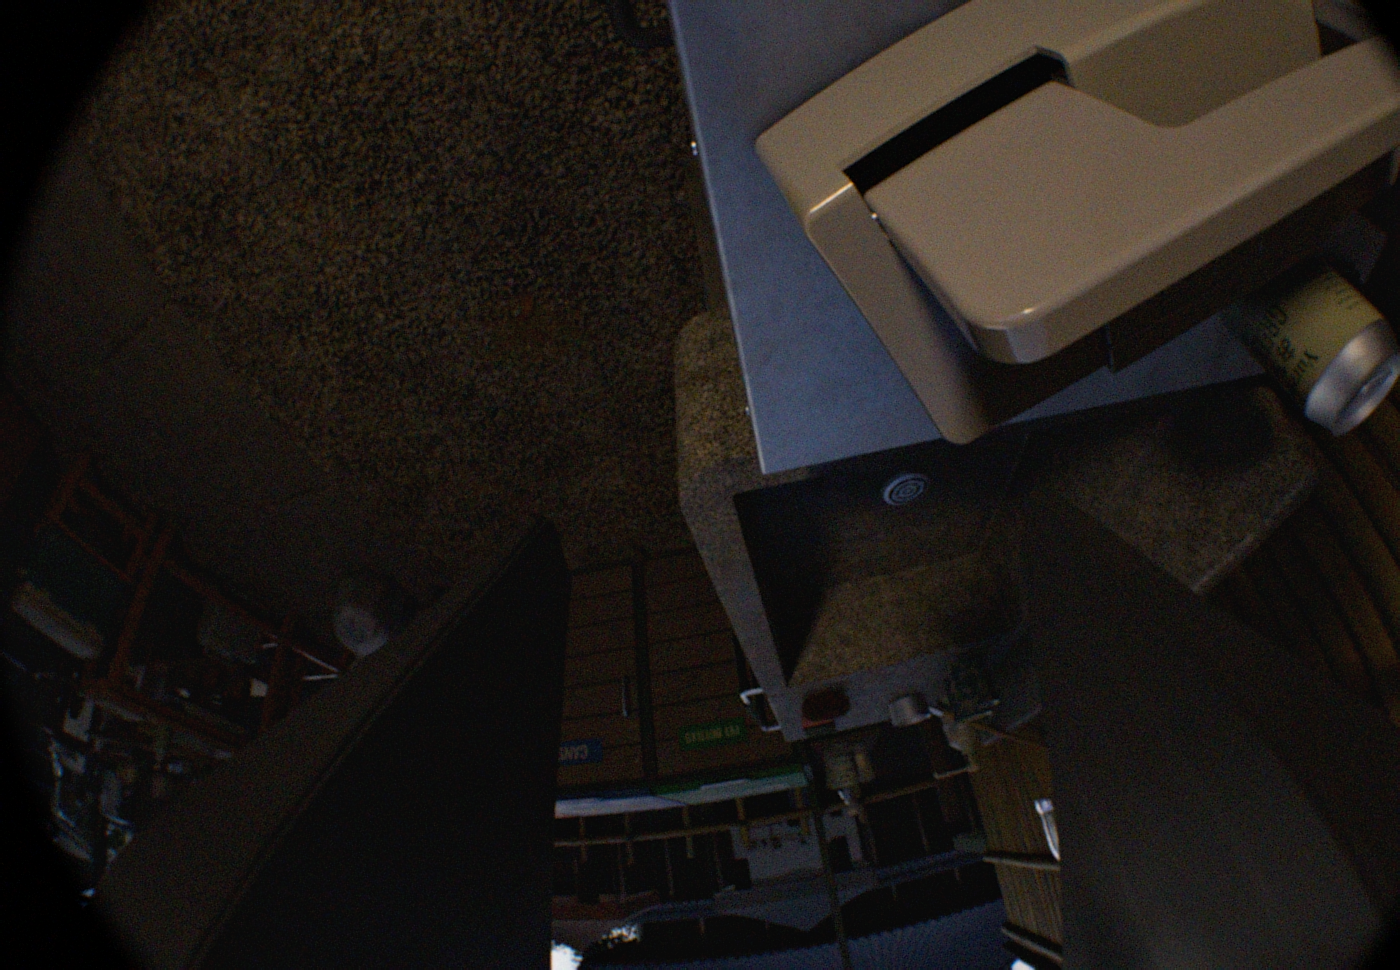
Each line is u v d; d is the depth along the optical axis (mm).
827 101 120
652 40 183
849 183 94
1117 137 65
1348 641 304
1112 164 64
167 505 1202
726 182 150
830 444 260
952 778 1749
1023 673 866
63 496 781
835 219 99
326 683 2582
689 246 1008
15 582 1187
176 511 1240
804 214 99
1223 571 385
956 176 85
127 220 546
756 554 607
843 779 1342
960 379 142
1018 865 1192
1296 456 277
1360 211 133
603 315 1096
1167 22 62
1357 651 294
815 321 199
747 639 608
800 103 132
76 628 770
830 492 671
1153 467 456
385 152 719
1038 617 63
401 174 752
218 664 1681
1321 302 141
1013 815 1269
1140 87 75
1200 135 55
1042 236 68
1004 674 957
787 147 119
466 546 1688
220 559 1488
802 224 101
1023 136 79
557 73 698
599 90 731
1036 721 1092
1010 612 805
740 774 1317
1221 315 202
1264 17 53
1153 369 249
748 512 603
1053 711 58
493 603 56
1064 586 56
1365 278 196
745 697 920
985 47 88
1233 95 72
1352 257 183
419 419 1222
